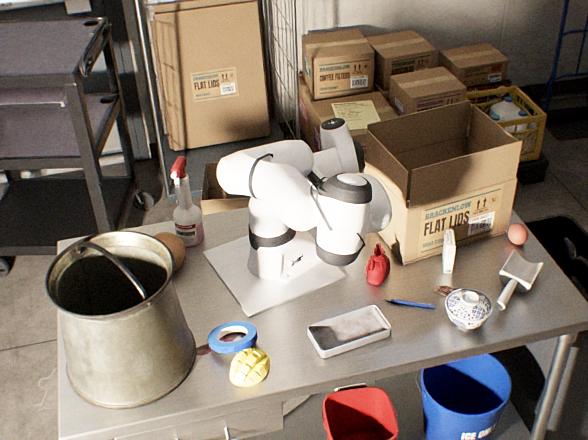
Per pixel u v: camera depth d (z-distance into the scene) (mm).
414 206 1988
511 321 1920
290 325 1933
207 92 3874
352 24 4066
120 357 1654
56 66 2855
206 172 3502
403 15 4111
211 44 3764
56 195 3647
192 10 3662
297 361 1835
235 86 3896
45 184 3727
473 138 2244
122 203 3576
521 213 3745
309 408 2509
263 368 1789
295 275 2059
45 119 3298
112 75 3408
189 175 3814
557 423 2458
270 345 1880
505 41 4384
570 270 2327
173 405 1737
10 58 2932
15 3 3570
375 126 2111
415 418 2463
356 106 3705
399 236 2078
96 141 3131
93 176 3070
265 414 1805
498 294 2002
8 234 3412
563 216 2553
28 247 3325
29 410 2844
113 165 4202
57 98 2833
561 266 2465
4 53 2973
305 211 1651
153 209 3858
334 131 2021
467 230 2131
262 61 3871
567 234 2580
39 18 3706
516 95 3952
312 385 1779
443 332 1897
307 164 1895
